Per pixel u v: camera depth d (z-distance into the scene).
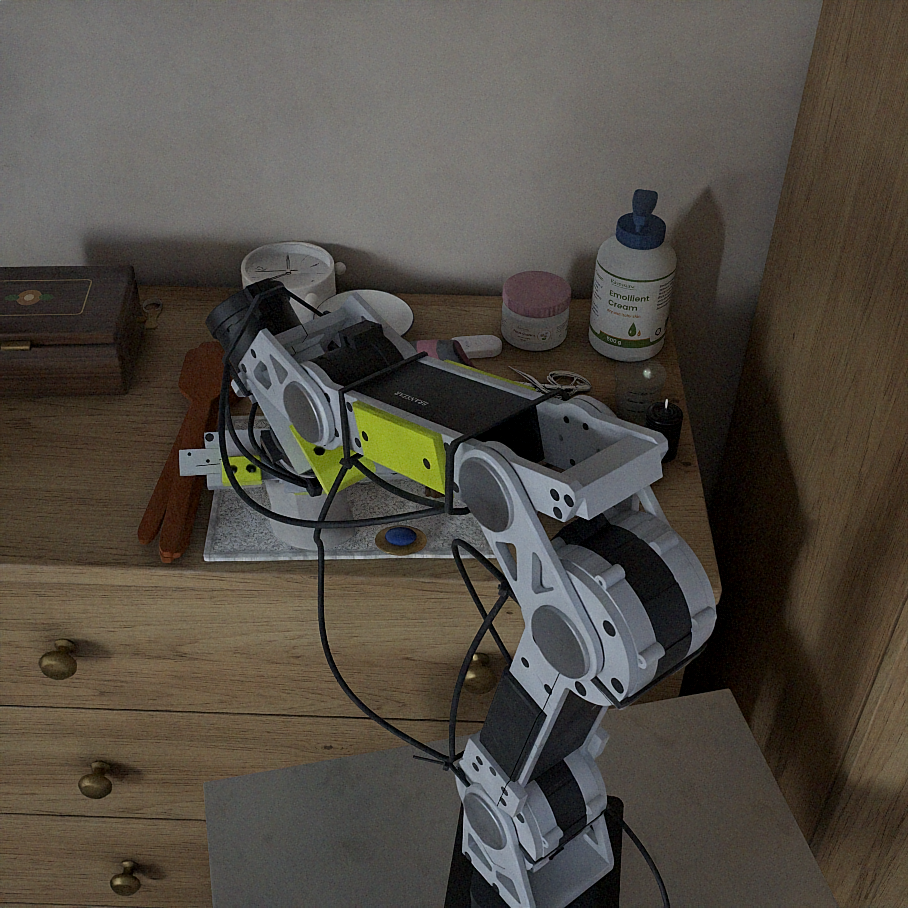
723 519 1.500
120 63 1.219
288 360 0.740
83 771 1.244
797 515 1.168
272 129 1.262
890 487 0.916
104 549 1.043
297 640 1.099
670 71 1.210
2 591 1.065
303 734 1.192
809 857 0.927
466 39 1.194
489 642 1.094
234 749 1.212
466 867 0.903
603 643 0.590
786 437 1.218
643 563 0.594
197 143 1.274
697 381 1.464
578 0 1.166
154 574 1.029
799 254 1.192
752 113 1.237
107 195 1.318
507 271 1.368
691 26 1.180
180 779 1.249
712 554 1.056
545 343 1.275
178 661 1.123
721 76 1.212
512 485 0.586
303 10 1.179
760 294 1.347
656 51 1.197
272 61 1.213
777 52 1.194
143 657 1.120
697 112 1.238
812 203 1.152
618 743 1.004
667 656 0.597
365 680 1.134
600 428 0.617
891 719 0.945
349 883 0.901
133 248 1.361
